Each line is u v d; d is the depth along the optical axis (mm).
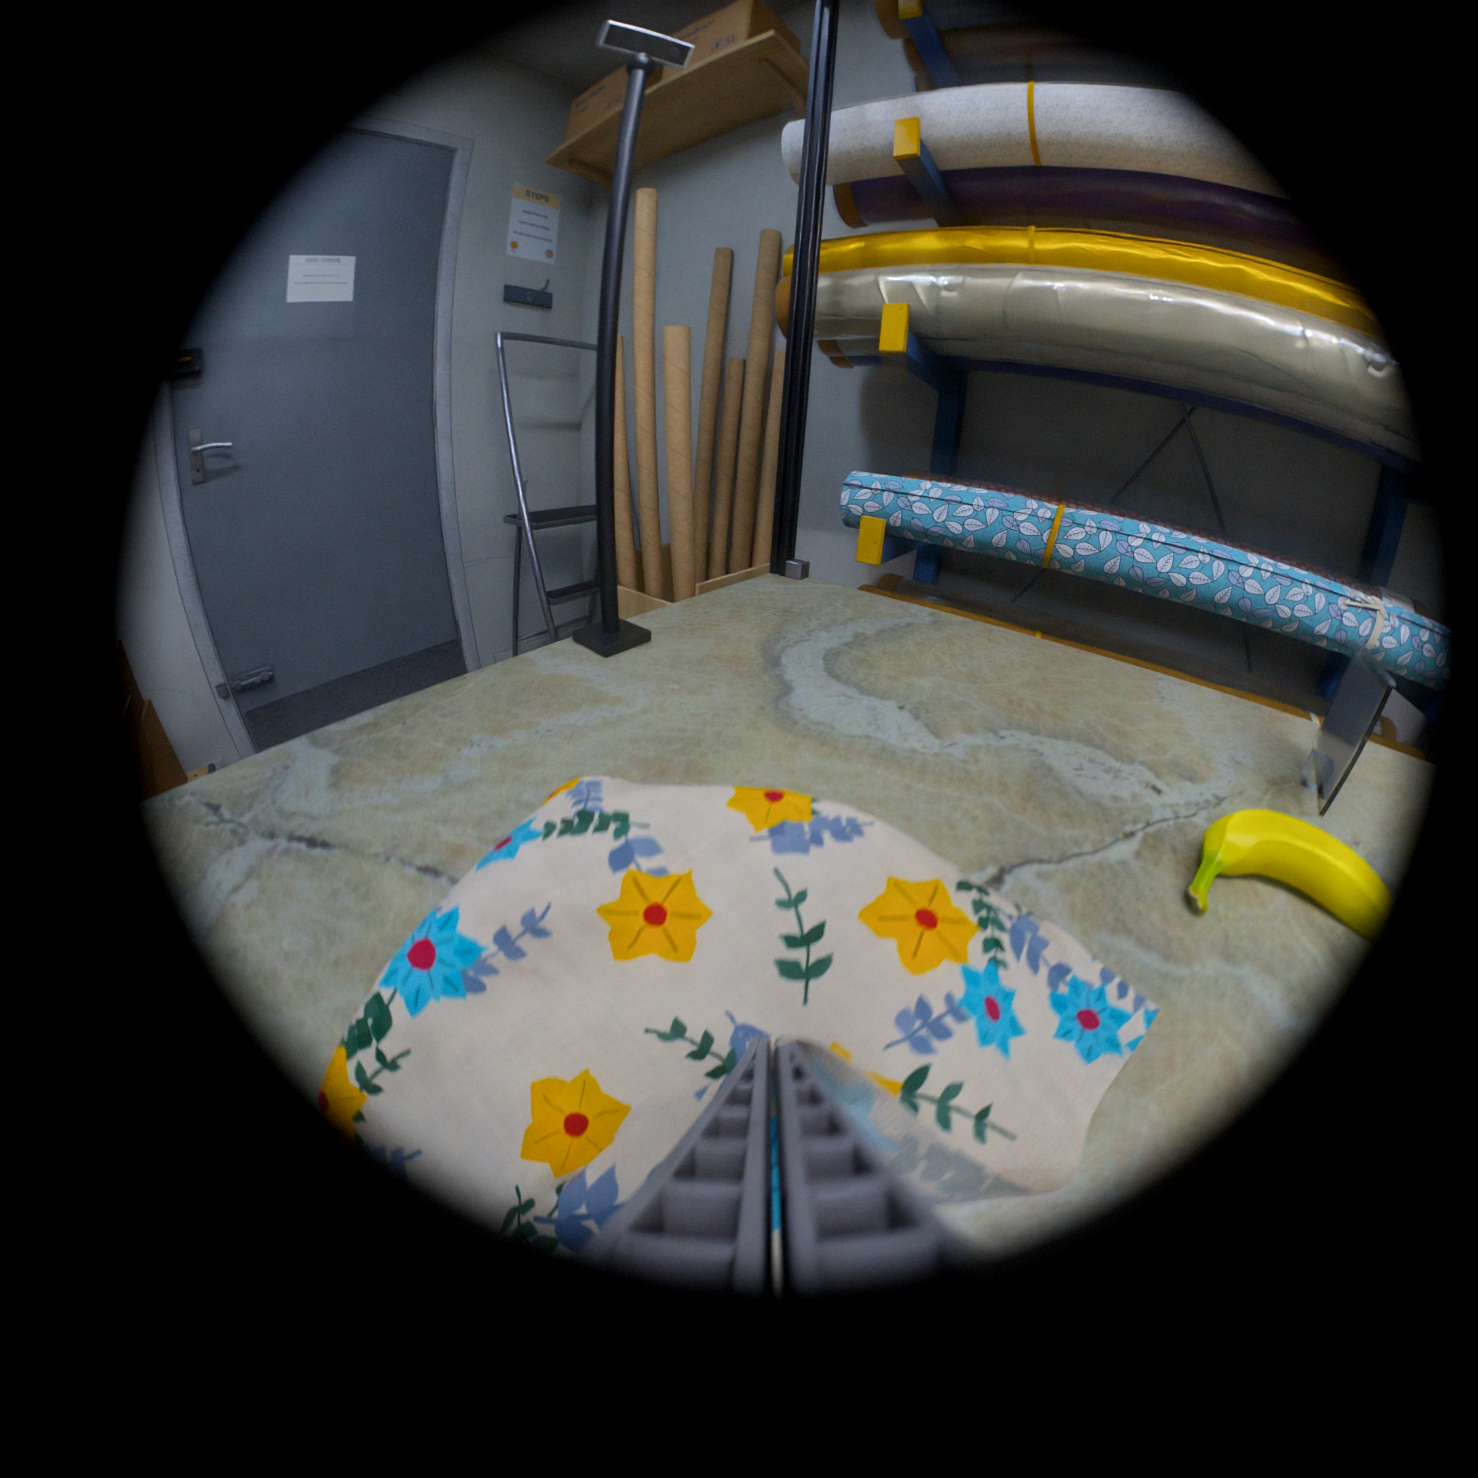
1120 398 767
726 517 1350
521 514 1262
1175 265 400
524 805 239
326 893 149
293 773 212
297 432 880
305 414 883
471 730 295
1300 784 266
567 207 1288
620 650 435
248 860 144
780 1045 95
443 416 1253
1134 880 205
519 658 406
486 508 1497
